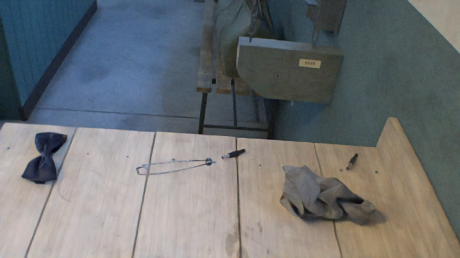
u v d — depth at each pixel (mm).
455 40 542
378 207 642
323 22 1104
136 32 2931
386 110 773
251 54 1030
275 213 612
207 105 2296
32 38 2015
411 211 607
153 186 629
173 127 2114
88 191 606
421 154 631
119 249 534
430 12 612
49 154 638
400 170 655
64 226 551
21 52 1900
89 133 709
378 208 640
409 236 599
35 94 2121
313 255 559
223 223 588
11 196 579
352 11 981
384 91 786
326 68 1059
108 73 2459
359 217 580
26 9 1894
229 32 1626
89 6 3002
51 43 2301
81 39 2781
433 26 603
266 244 566
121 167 653
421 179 592
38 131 699
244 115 2258
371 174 702
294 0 1673
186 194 624
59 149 670
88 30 2900
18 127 702
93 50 2669
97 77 2414
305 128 1396
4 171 616
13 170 620
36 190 594
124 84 2380
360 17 926
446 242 503
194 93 2376
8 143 667
